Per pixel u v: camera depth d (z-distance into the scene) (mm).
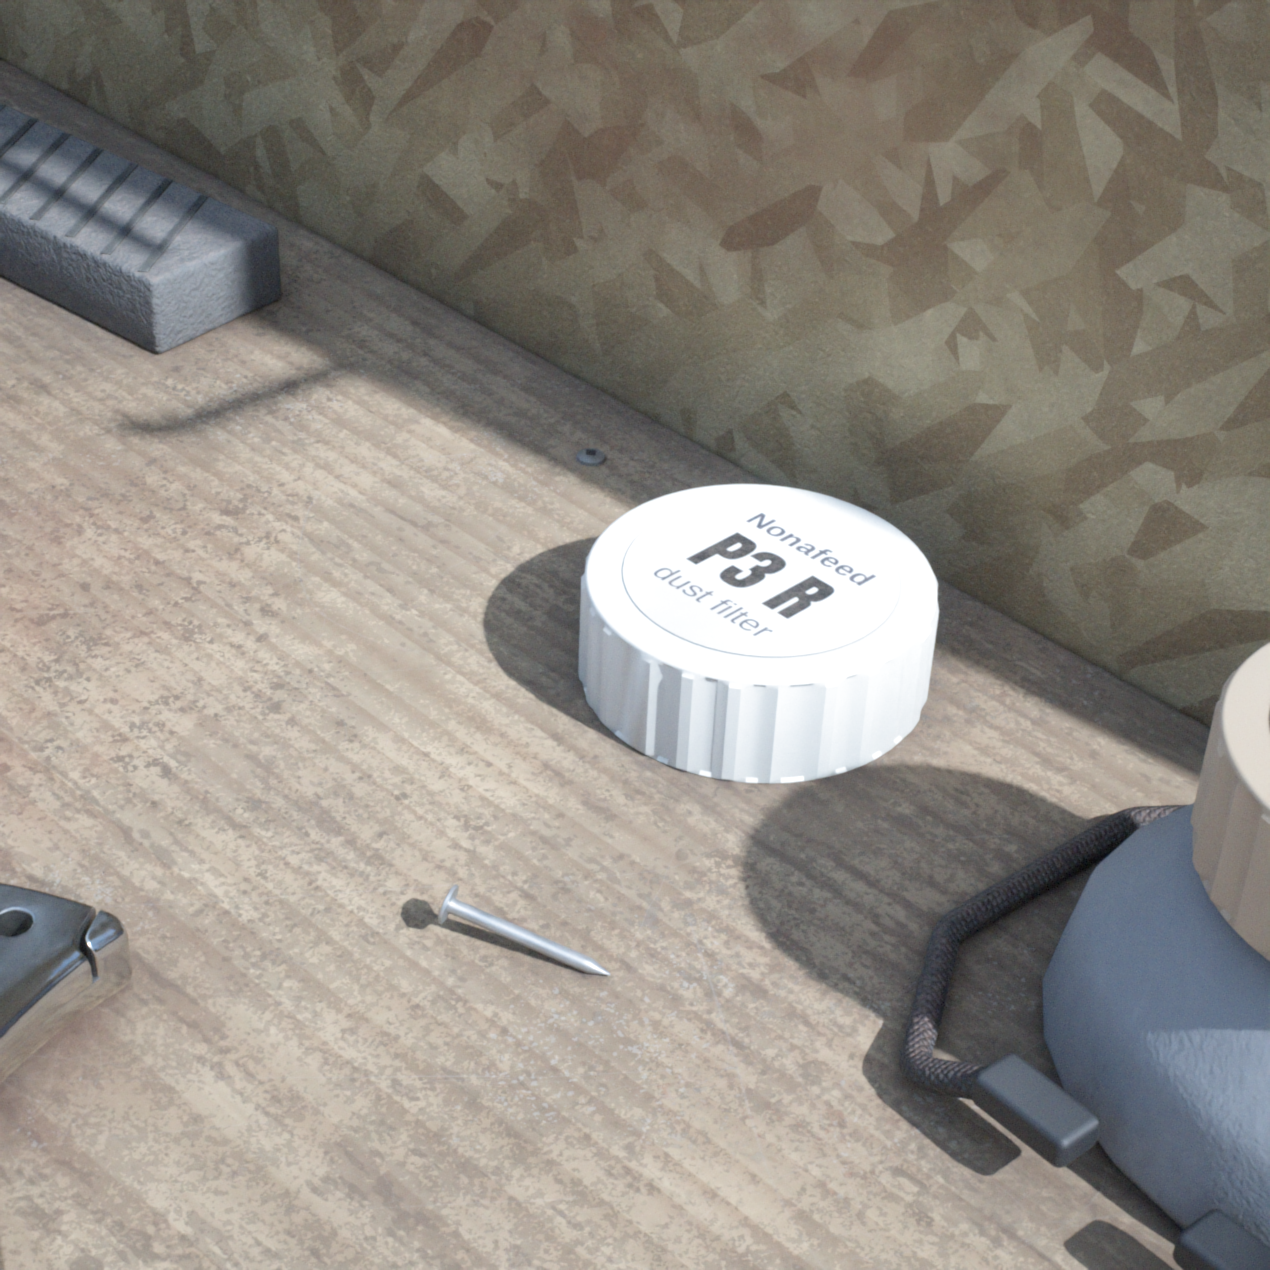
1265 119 526
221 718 588
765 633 573
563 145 695
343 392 714
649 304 695
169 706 591
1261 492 566
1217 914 464
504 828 560
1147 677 614
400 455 688
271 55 780
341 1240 462
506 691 601
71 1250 457
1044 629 633
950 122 589
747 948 531
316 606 627
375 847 553
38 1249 457
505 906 538
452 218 745
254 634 616
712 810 568
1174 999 465
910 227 612
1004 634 630
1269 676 462
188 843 551
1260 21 518
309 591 632
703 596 585
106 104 864
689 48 643
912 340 627
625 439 700
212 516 659
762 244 652
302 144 787
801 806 570
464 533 657
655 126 665
